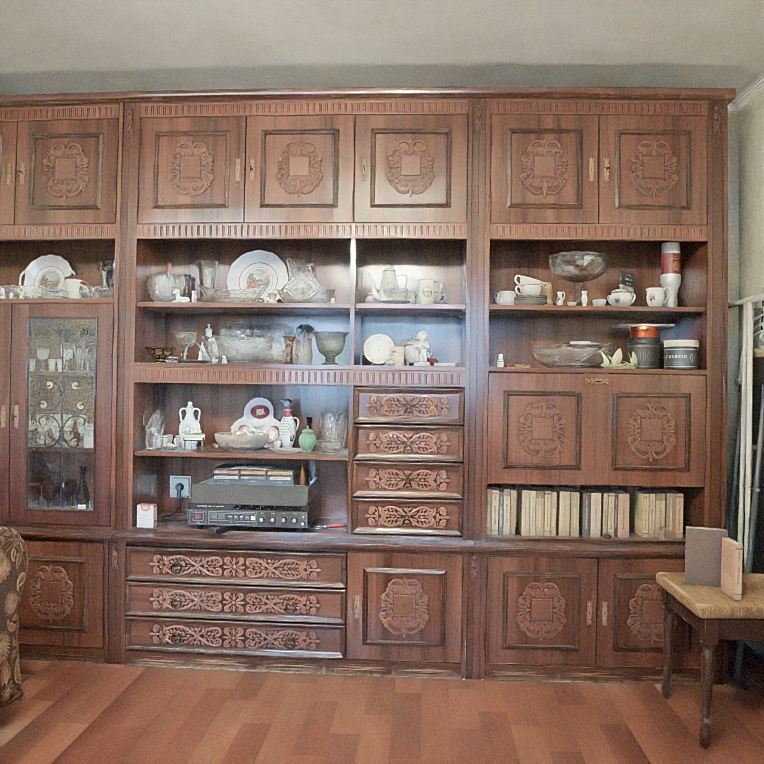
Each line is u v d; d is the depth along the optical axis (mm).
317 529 3007
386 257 3274
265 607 2861
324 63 2935
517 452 2885
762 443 2797
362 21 2585
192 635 2883
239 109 2956
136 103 2990
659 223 2859
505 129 2895
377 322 3275
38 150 3002
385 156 2921
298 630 2861
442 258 3260
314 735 2351
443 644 2828
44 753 2177
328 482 3283
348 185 2928
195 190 2961
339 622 2841
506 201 2891
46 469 3357
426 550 2838
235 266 3285
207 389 3316
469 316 2899
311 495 3187
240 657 2880
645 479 2857
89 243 3351
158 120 2974
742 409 2928
